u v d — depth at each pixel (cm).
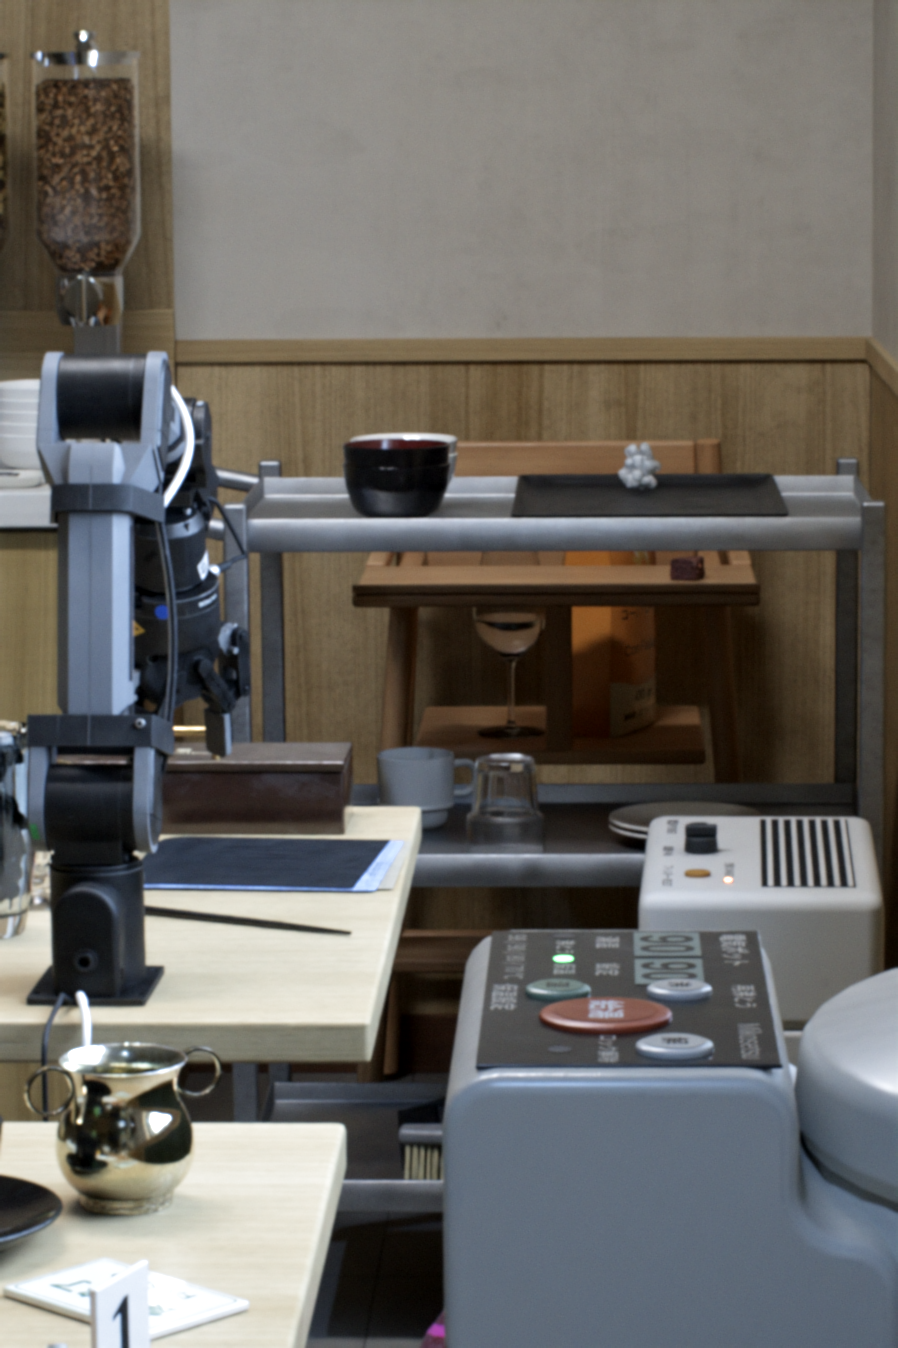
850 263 512.3
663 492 431.7
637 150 510.8
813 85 508.8
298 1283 204.5
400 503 407.4
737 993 91.7
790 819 389.5
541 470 501.3
